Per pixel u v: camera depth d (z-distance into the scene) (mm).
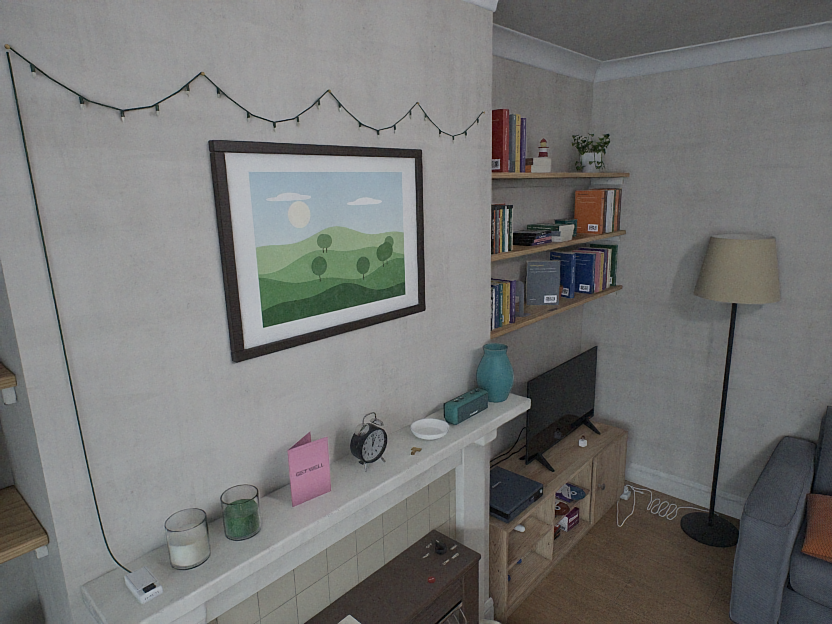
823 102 2381
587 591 2441
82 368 995
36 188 906
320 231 1335
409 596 1553
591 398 3035
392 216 1512
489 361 1828
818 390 2589
